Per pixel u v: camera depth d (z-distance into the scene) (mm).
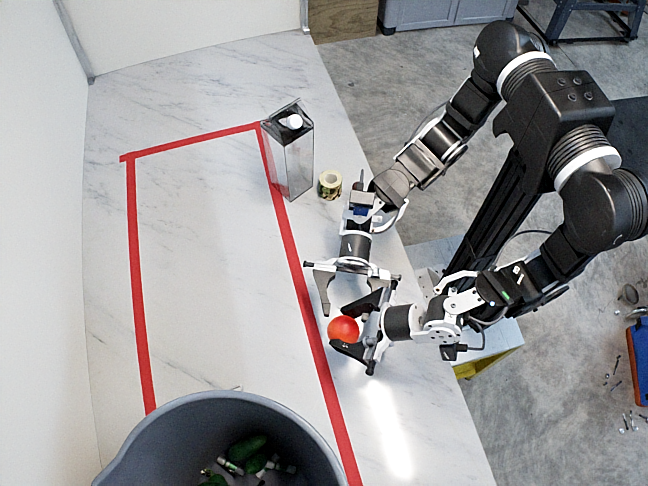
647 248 1831
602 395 1510
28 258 685
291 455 731
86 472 659
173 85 1212
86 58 1172
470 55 2450
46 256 760
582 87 553
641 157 2097
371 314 888
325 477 577
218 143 1102
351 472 738
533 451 1421
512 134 643
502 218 778
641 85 2418
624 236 494
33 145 785
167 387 808
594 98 543
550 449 1421
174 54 1283
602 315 1674
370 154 2064
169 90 1202
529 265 719
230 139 1108
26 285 657
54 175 872
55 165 886
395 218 811
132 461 520
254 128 1126
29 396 569
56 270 791
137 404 788
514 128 634
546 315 1679
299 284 918
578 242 553
